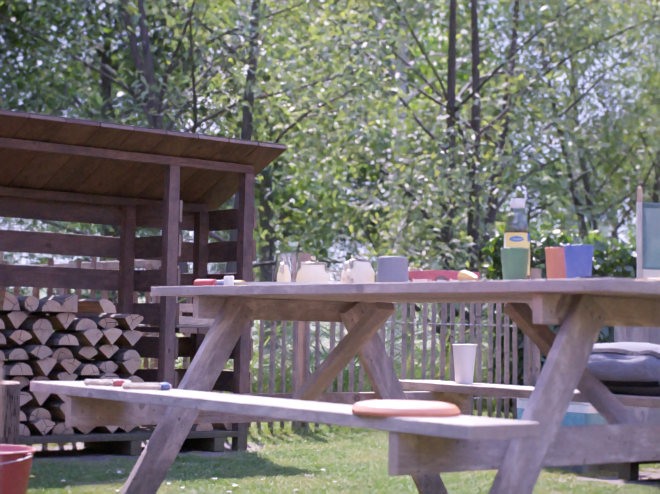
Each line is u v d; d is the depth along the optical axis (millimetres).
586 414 6350
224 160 7091
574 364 3137
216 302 4290
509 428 2737
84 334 6599
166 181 6887
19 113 6229
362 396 4635
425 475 4755
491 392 4601
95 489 5195
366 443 7566
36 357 6463
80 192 7059
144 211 7159
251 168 7180
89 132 6502
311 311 4516
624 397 4159
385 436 8190
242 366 7092
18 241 6874
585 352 3161
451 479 5796
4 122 6241
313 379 4320
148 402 3619
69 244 7045
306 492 5216
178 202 6889
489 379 9219
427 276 4147
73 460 6266
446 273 4143
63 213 7031
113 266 9314
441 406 2898
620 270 10092
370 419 2907
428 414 2860
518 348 9787
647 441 3331
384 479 5709
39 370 6495
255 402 3290
